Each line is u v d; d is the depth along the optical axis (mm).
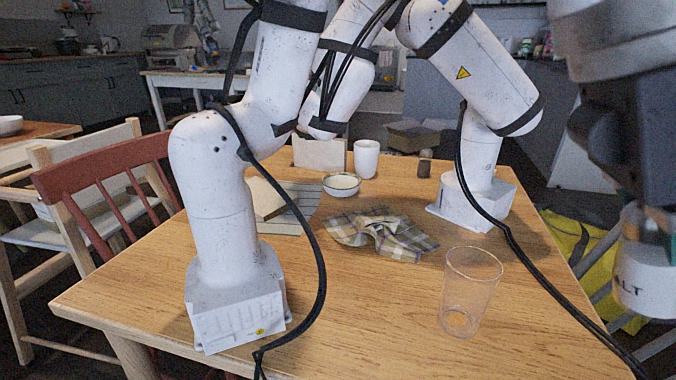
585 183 2343
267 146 375
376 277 500
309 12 316
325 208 701
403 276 502
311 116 546
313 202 725
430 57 432
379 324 418
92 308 446
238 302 358
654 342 511
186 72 3045
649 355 517
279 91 374
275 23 313
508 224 637
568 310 433
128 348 530
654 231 177
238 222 356
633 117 144
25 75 3174
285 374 358
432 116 3886
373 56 506
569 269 516
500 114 455
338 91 516
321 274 289
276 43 346
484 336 401
